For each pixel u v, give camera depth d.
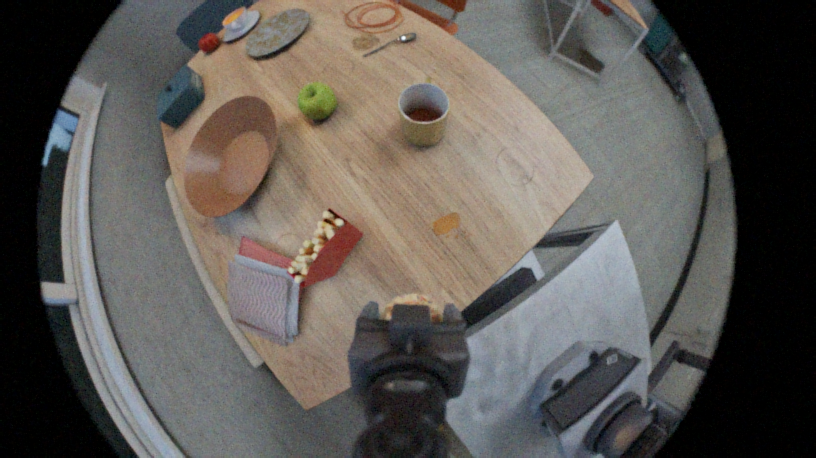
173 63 0.898
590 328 0.390
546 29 1.175
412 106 0.432
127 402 0.203
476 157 0.441
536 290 0.423
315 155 0.480
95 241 0.303
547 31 1.173
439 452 0.088
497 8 1.234
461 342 0.183
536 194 0.420
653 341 0.823
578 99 1.116
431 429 0.104
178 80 0.476
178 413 0.287
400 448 0.089
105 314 0.242
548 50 1.163
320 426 0.625
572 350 0.377
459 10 0.694
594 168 1.079
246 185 0.490
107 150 0.425
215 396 0.415
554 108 1.135
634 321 0.368
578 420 0.234
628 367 0.239
